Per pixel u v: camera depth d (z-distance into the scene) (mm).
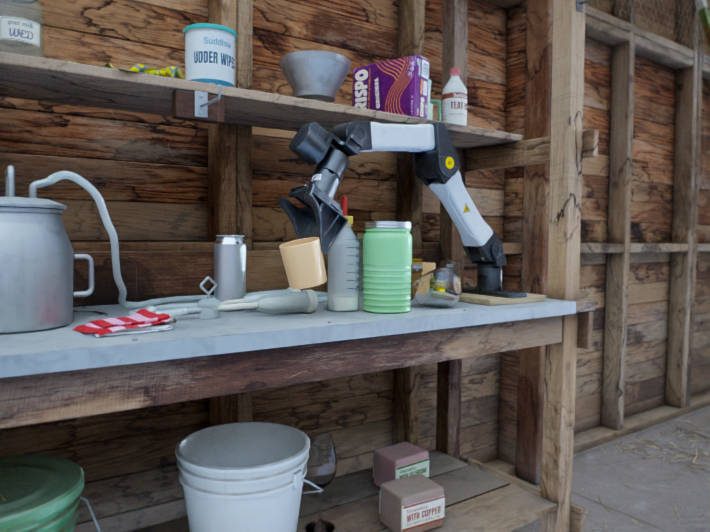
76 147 1325
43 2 1268
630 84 2459
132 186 1400
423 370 1971
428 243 1839
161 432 1471
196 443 1262
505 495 1538
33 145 1274
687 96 2806
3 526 833
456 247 1812
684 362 2856
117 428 1406
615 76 2506
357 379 1814
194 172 1486
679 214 2856
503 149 1695
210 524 1101
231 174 1450
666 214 2855
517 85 2091
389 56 1824
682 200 2842
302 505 1473
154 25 1409
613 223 2534
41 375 795
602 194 2529
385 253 1163
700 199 3058
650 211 2766
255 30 1563
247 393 1505
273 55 1598
